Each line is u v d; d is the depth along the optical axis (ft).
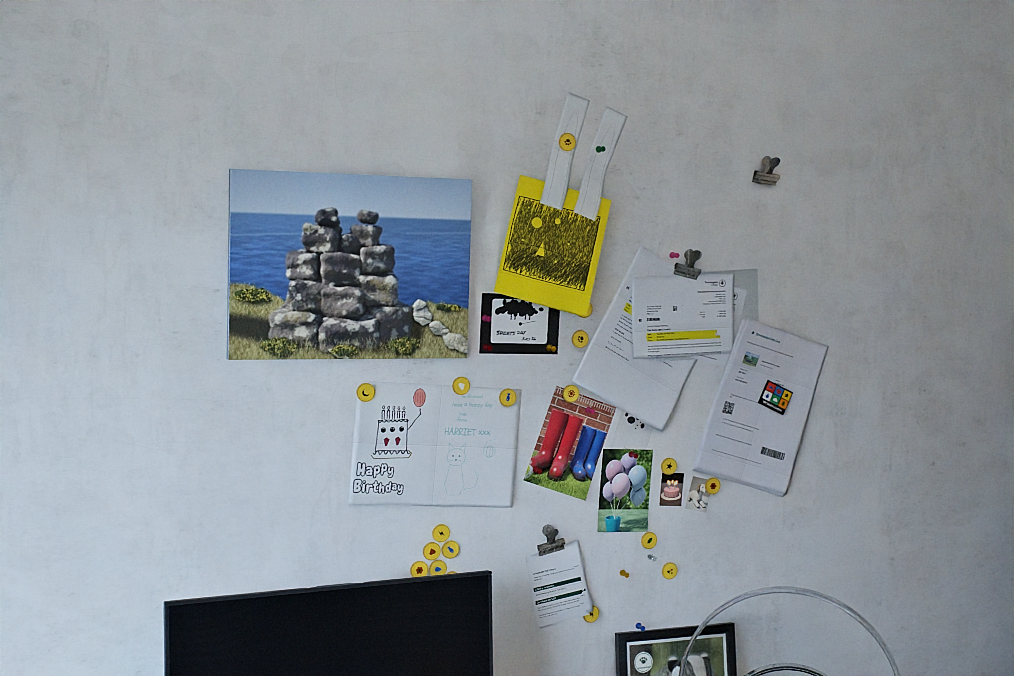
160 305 6.938
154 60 6.825
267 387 7.179
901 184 8.558
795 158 8.255
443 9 7.357
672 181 7.960
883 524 8.732
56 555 6.855
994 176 8.822
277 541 7.270
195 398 7.044
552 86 7.630
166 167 6.891
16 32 6.577
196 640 6.608
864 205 8.469
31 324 6.716
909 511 8.800
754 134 8.136
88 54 6.707
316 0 7.099
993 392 8.970
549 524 7.838
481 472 7.663
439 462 7.564
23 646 6.833
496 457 7.690
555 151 7.666
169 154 6.891
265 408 7.184
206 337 7.038
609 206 7.735
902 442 8.732
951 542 8.948
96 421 6.871
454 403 7.574
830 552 8.598
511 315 7.655
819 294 8.403
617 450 7.974
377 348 7.322
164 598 7.073
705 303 8.091
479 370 7.614
